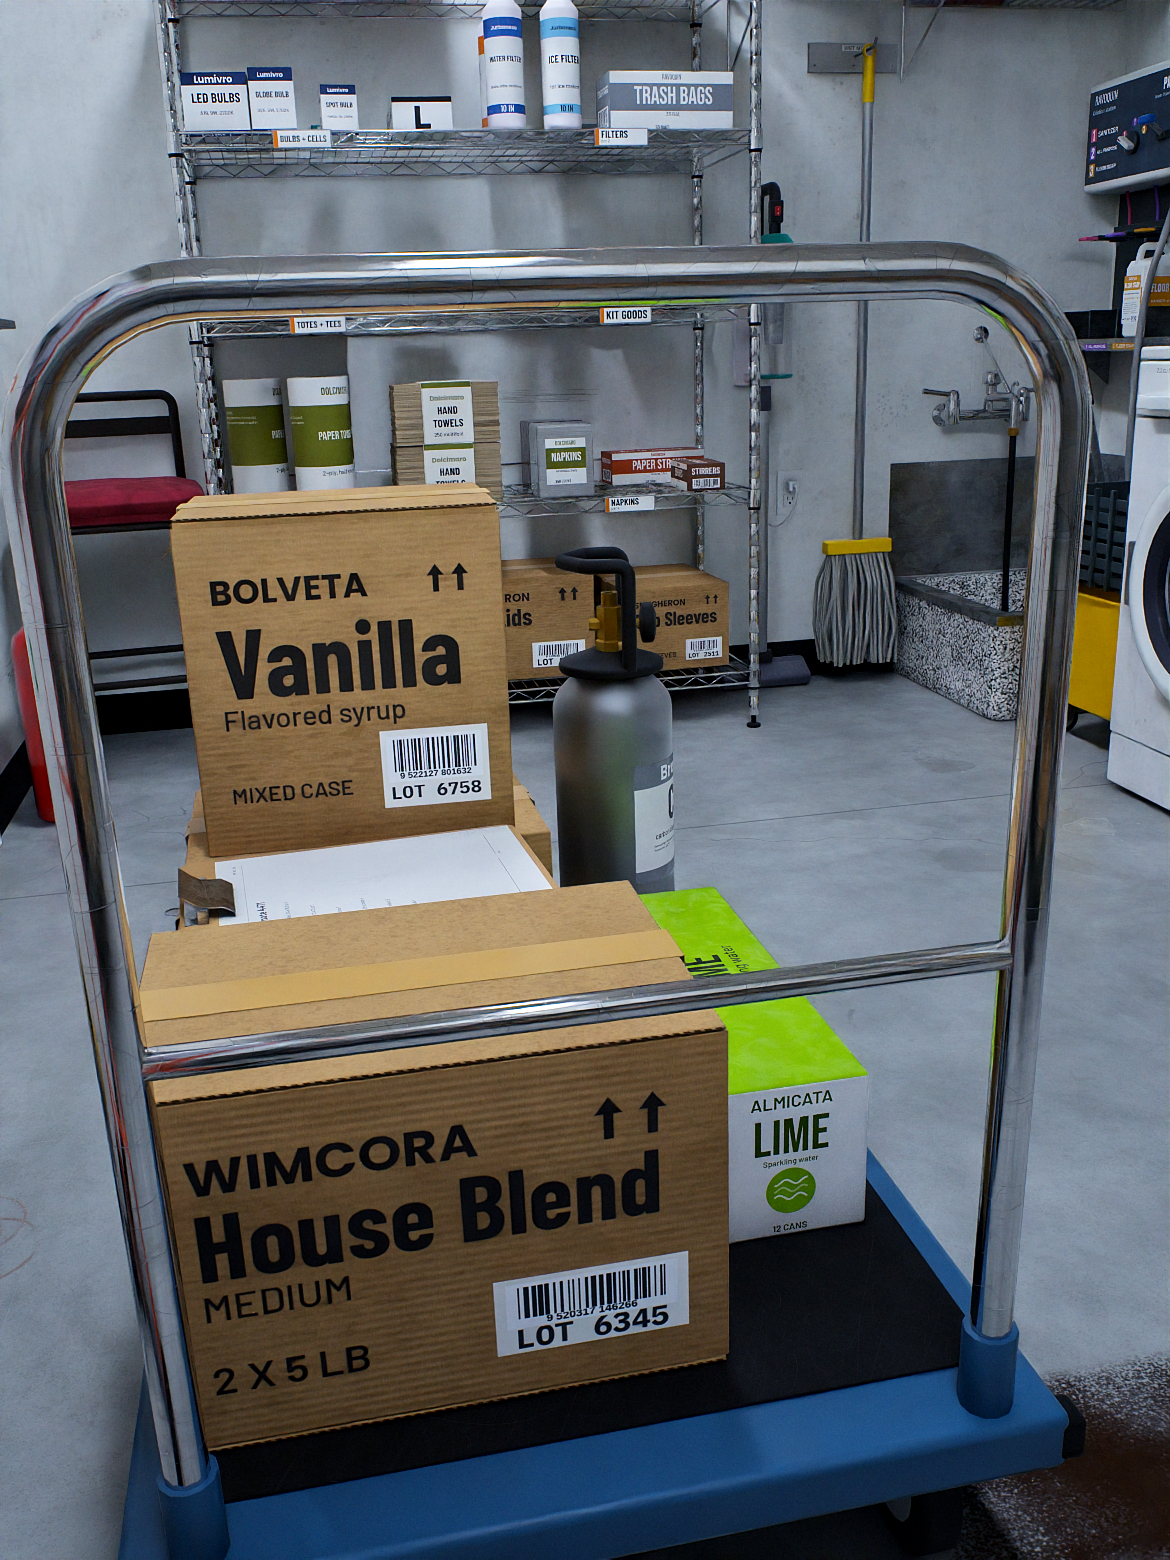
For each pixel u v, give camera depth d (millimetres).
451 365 3302
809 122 3312
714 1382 924
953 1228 1384
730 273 632
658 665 1470
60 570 614
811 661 3714
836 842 2471
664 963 953
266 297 595
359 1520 827
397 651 1286
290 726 1289
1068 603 721
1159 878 2254
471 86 3134
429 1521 825
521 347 3324
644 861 1503
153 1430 903
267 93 2701
